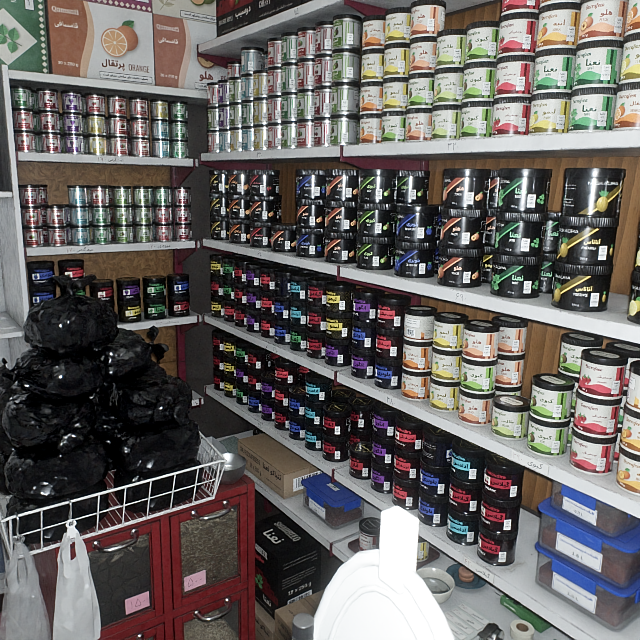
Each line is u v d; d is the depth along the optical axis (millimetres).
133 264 2380
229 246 2128
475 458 1355
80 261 2089
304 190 1752
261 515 2820
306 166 2207
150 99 2151
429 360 1462
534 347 1503
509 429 1257
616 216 1068
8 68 1857
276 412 2025
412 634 507
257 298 2074
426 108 1356
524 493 1578
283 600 2267
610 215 1061
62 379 1336
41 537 1305
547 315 1125
